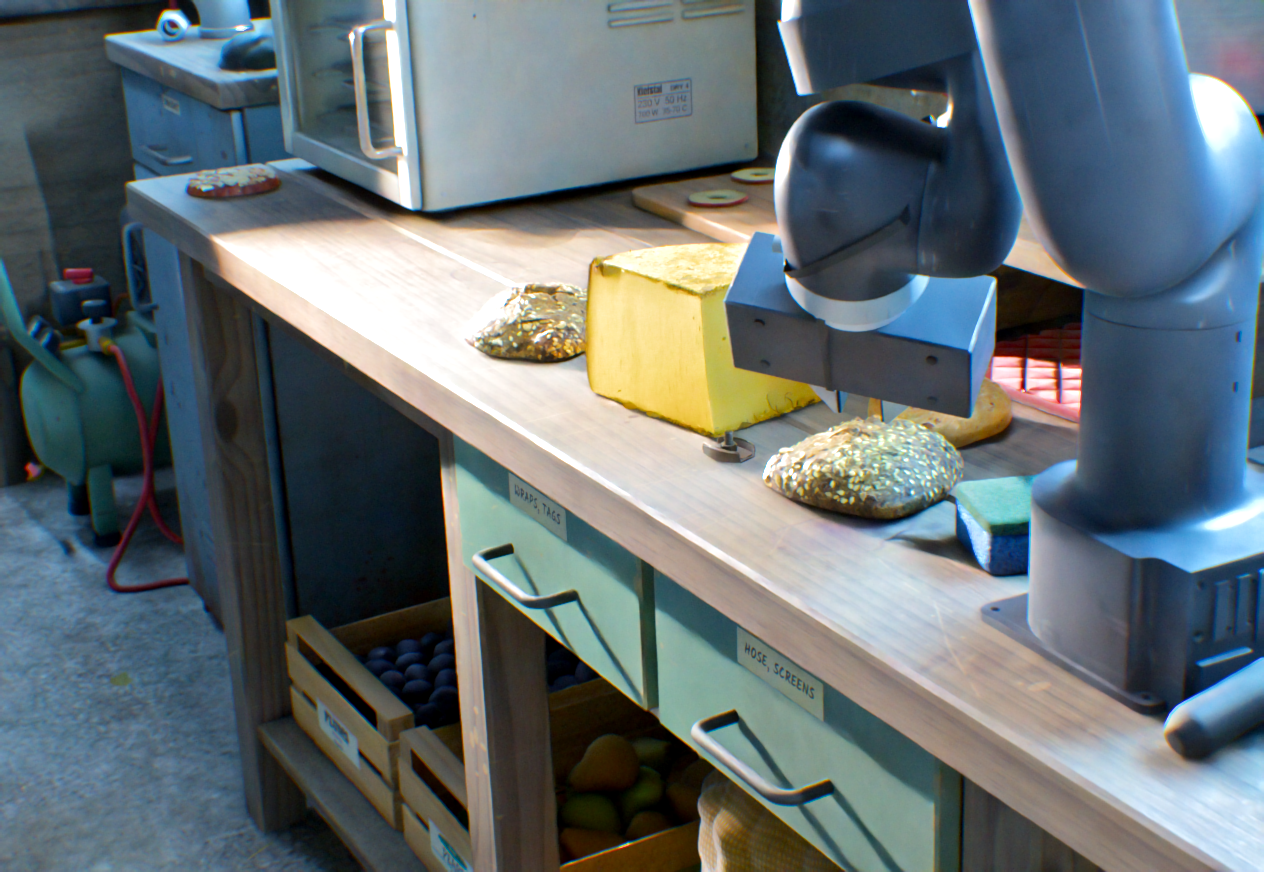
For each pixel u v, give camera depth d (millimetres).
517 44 1858
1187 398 898
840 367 1061
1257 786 840
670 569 1156
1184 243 791
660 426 1304
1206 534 909
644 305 1295
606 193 1974
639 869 1822
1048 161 790
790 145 954
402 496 2525
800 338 1052
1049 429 1267
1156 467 912
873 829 1062
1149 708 900
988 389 1255
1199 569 873
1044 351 1385
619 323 1324
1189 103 774
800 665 1095
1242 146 842
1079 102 774
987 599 1027
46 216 3459
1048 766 868
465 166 1867
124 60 2577
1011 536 1045
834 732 1077
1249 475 977
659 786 1988
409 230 1858
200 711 2646
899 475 1126
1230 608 890
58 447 3136
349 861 2275
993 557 1049
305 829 2346
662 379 1301
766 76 2154
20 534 3278
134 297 2724
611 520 1213
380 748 2029
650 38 1929
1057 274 1232
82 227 3497
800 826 1134
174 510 3352
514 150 1889
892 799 1038
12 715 2660
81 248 3506
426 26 1807
